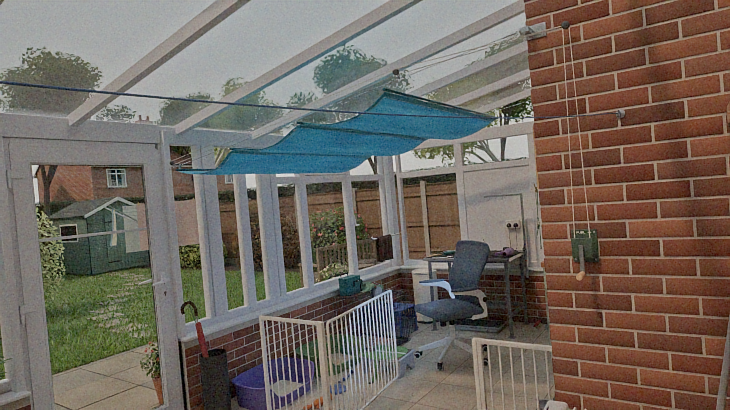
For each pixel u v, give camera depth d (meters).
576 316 2.068
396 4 2.540
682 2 1.789
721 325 1.781
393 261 6.284
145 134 3.456
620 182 1.943
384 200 6.145
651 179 1.880
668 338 1.880
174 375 3.525
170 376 3.499
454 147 5.721
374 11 2.619
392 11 2.556
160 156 3.554
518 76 4.498
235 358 3.918
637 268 1.926
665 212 1.860
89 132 3.136
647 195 1.890
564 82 2.042
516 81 4.522
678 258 1.849
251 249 4.268
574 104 2.021
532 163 5.218
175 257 3.560
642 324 1.928
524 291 5.178
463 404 3.407
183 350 3.552
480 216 5.608
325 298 4.893
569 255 2.070
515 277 5.287
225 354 3.519
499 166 5.431
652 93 1.860
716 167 1.761
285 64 3.012
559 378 2.124
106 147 3.219
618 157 1.940
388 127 3.028
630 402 1.974
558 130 2.064
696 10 1.766
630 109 1.906
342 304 5.116
